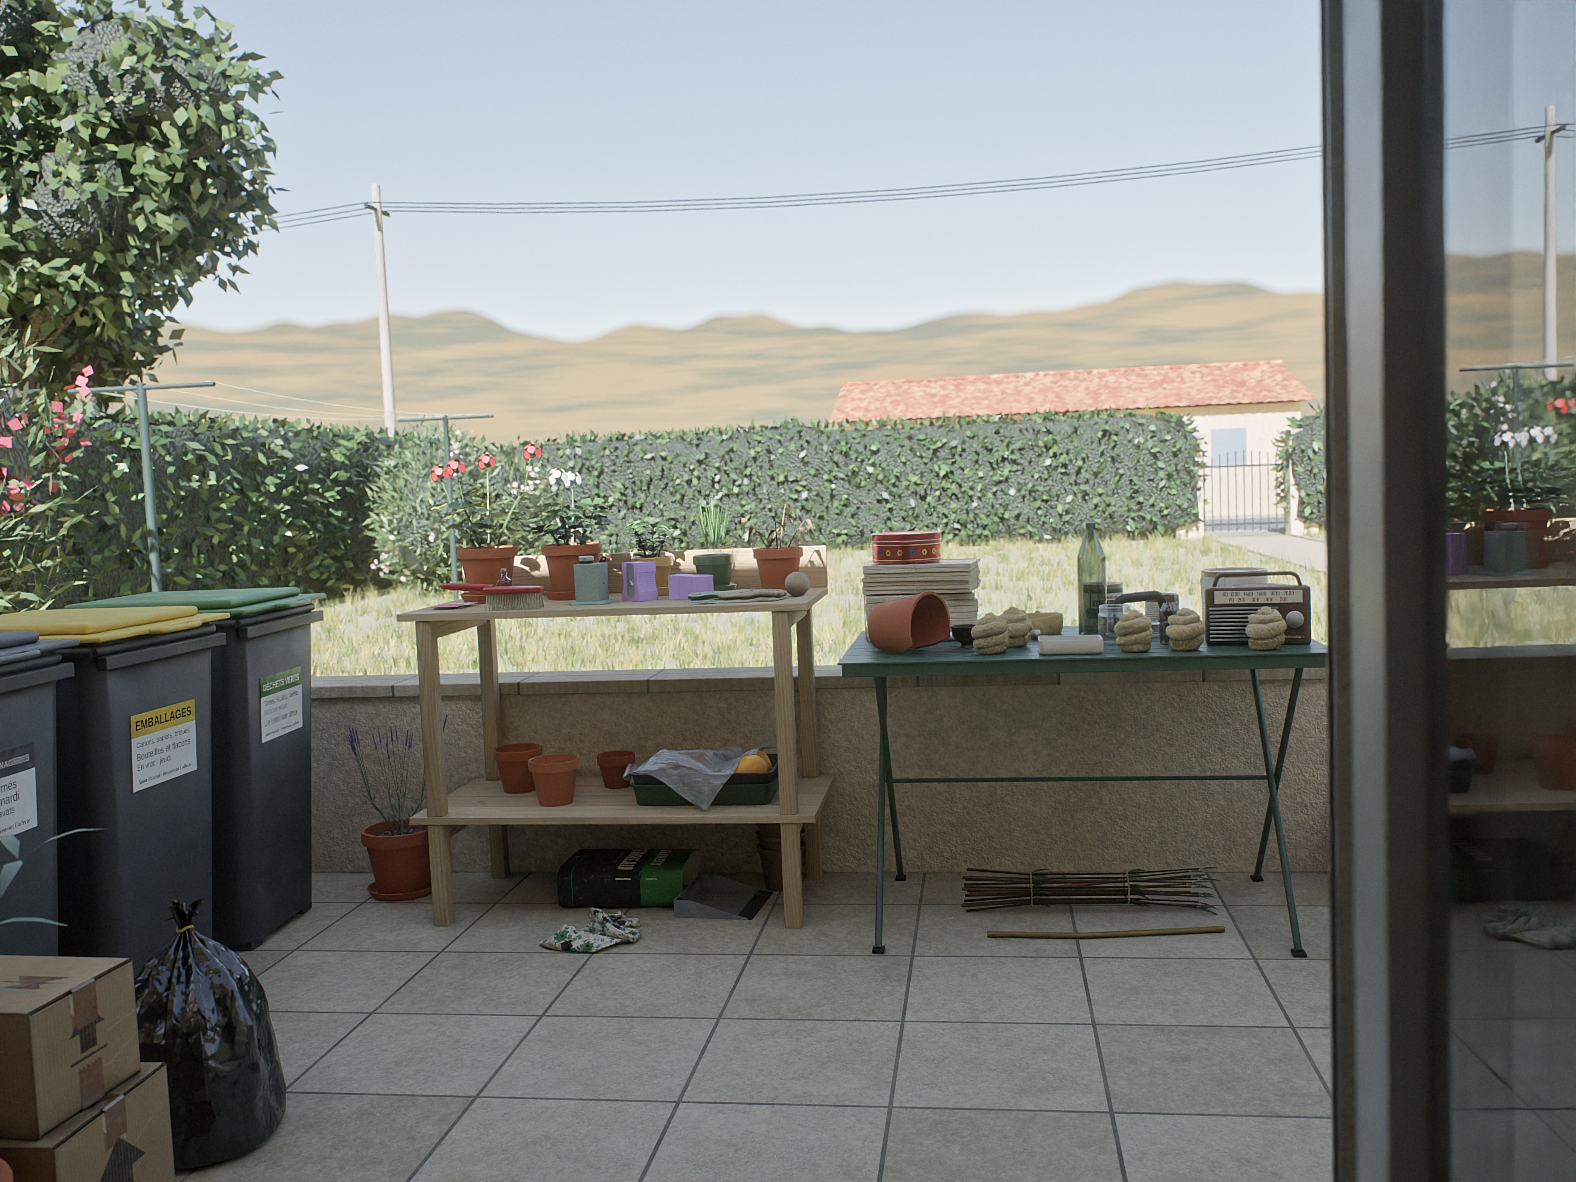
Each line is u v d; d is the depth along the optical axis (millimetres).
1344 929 1007
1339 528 985
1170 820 3896
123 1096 2015
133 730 3014
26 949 2711
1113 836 3922
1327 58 962
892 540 3682
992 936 3421
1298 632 3258
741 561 3979
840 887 3897
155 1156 2090
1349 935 1007
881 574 3694
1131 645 3241
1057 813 3939
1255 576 3575
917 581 3674
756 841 4071
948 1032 2854
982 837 3976
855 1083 2632
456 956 3449
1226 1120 2423
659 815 3587
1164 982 3081
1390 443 701
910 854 4009
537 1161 2377
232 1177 2365
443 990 3216
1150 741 3886
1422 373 687
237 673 3463
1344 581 987
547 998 3138
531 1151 2414
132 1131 2034
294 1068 2809
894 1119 2478
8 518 6607
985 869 3628
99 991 2004
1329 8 958
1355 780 776
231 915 3530
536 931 3619
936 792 3984
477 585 3641
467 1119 2548
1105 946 3328
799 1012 2994
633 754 3939
